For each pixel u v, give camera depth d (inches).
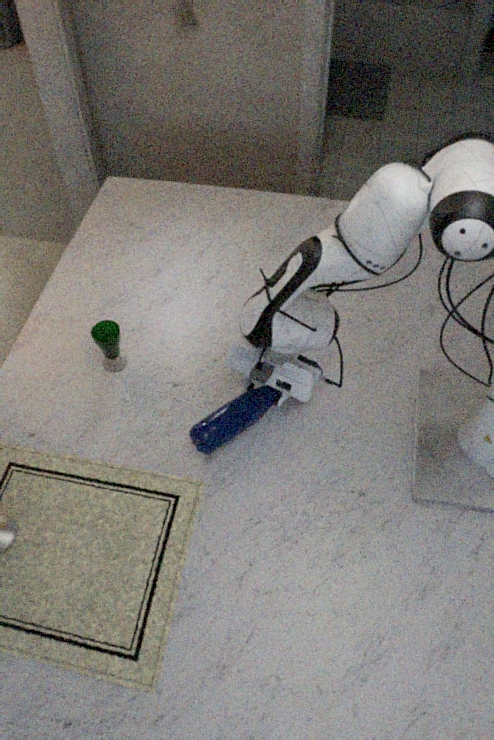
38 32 71.77
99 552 44.52
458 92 137.43
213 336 56.84
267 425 50.92
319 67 71.42
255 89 76.55
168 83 78.65
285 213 67.31
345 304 58.85
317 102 75.34
